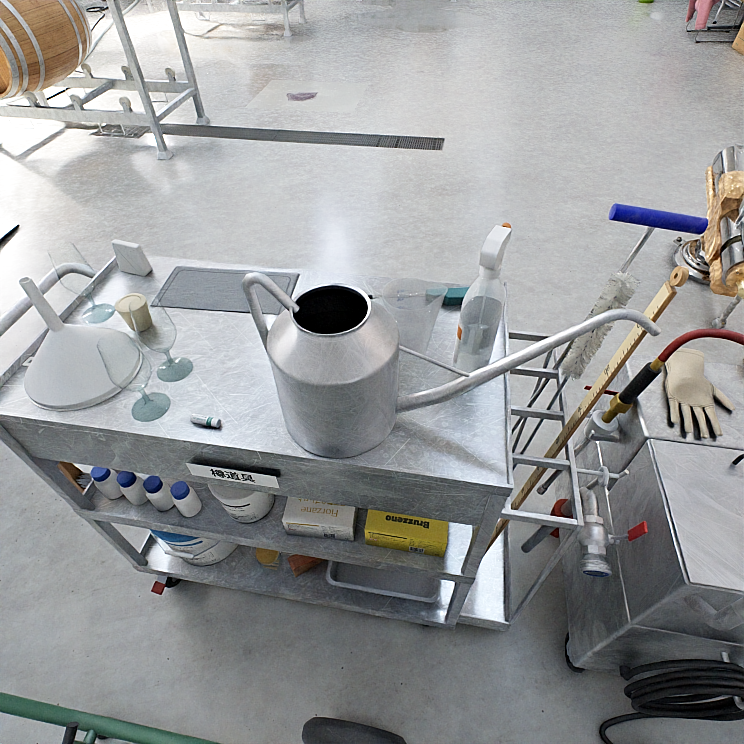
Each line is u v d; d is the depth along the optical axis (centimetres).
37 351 85.1
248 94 462.7
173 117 423.8
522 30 608.8
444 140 383.7
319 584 133.4
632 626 92.4
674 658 101.3
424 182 330.7
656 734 121.4
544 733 121.8
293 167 350.8
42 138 394.8
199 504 110.7
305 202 314.4
